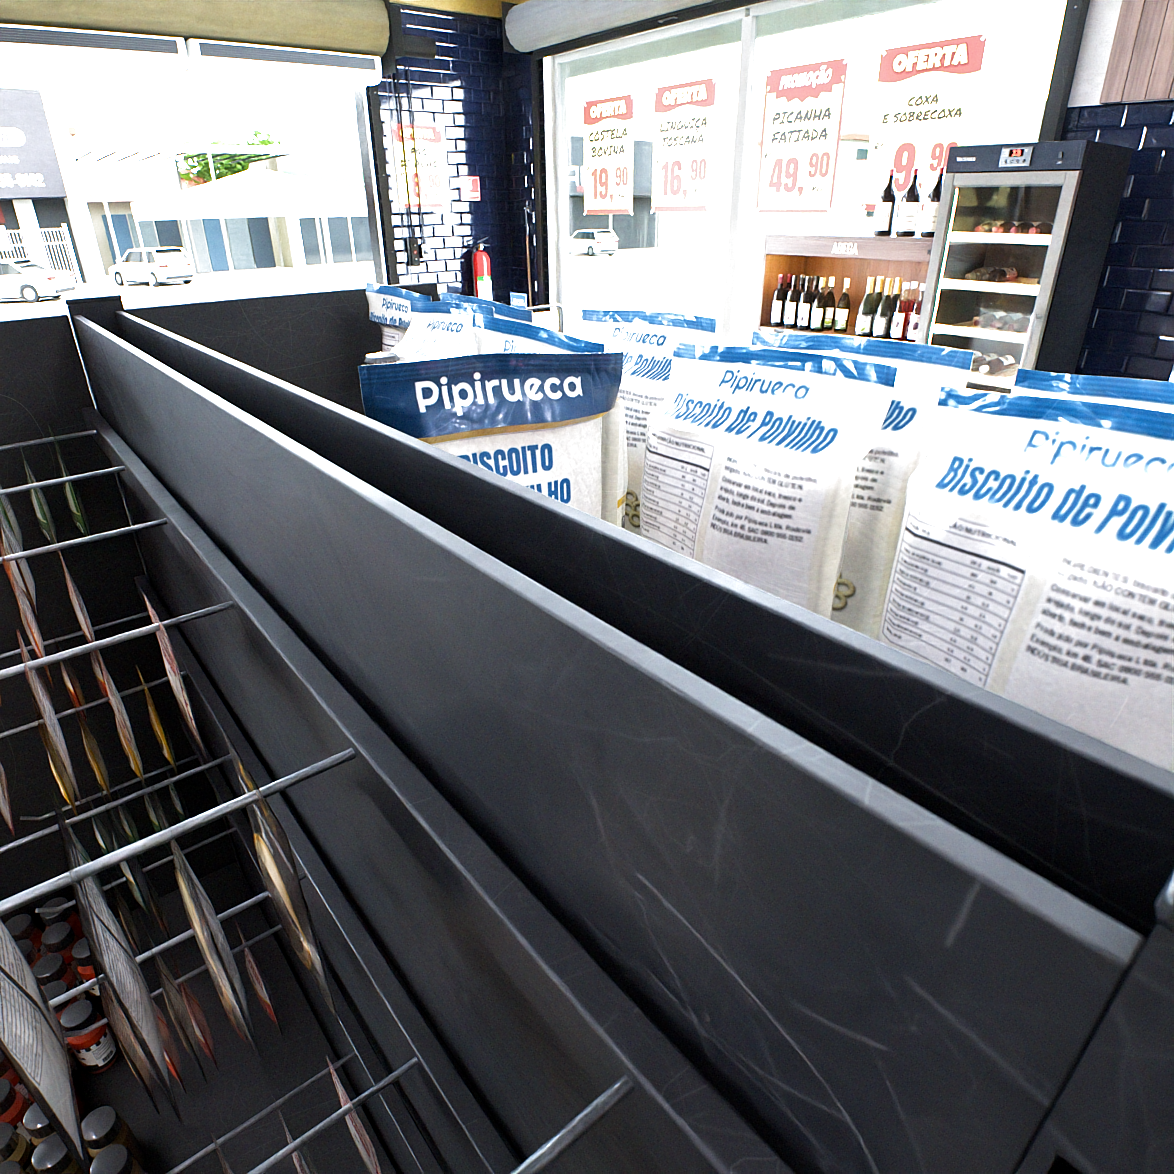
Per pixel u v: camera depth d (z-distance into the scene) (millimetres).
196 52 4801
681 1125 184
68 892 1112
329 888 542
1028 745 151
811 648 189
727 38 6662
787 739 148
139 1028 264
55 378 882
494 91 6483
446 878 274
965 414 419
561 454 548
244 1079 951
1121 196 3374
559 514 261
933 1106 139
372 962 487
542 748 224
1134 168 3301
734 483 501
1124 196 3365
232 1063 969
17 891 1062
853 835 135
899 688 172
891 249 3739
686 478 541
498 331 670
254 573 472
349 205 10143
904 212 3697
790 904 155
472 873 257
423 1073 434
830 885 144
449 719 277
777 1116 183
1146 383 417
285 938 1067
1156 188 3260
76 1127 275
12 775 1005
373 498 276
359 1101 414
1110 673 344
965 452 411
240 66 5008
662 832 185
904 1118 146
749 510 495
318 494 320
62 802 1061
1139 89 3156
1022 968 115
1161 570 324
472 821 291
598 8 5052
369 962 487
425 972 434
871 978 142
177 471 590
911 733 173
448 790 302
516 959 241
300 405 443
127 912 862
